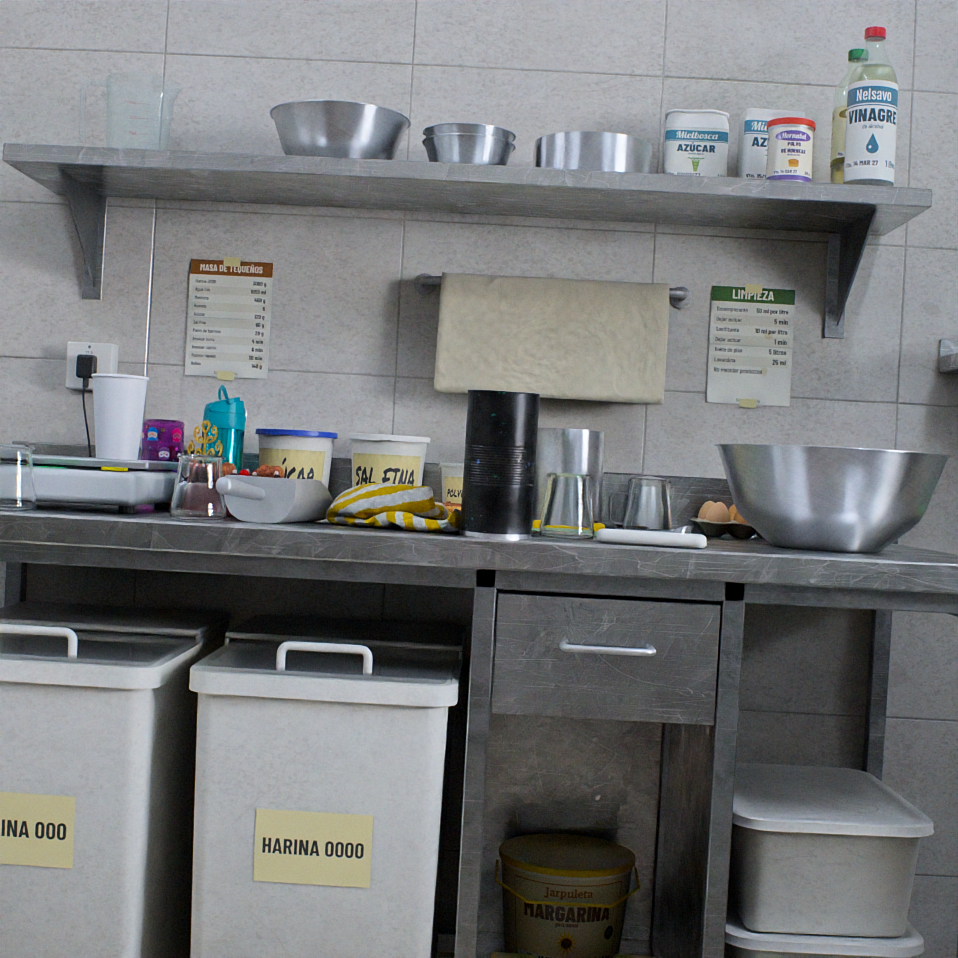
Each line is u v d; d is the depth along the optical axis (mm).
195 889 1920
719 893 1915
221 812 1911
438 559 1876
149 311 2540
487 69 2528
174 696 2082
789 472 1991
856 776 2331
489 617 1920
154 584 2540
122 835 1914
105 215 2533
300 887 1911
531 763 2491
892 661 2517
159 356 2539
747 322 2517
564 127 2526
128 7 2539
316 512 2075
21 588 2486
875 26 2271
